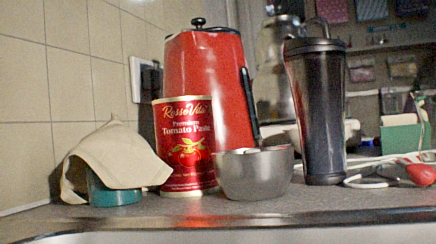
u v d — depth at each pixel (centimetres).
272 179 38.1
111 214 38.2
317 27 314.6
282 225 27.8
